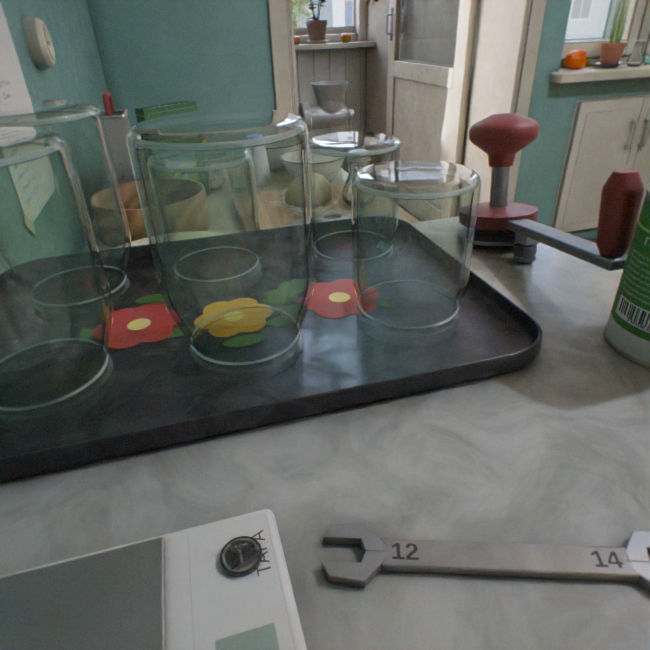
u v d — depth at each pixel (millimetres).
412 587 217
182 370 357
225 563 209
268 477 273
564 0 1978
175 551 217
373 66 3589
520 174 2309
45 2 965
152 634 185
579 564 218
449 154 2621
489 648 195
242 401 325
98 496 266
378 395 318
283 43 1770
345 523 246
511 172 2278
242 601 197
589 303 426
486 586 217
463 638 199
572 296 438
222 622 190
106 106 932
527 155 2271
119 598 197
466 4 2258
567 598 211
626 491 257
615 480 264
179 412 317
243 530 225
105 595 198
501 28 2105
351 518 249
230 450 292
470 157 2495
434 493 260
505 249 531
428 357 360
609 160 2379
